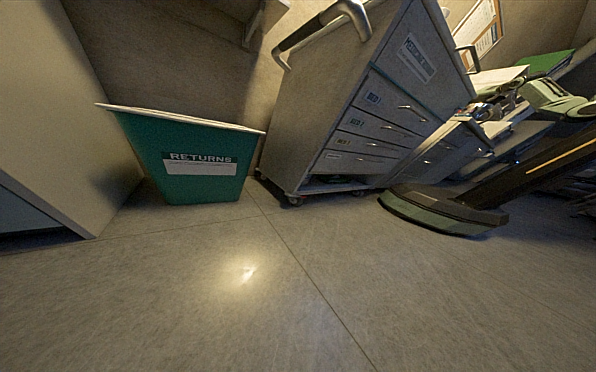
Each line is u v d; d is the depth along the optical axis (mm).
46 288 268
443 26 316
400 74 373
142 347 223
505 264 596
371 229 667
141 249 374
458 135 898
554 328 372
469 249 655
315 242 516
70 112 344
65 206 303
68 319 237
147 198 584
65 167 314
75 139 349
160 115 314
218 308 286
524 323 370
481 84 1074
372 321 313
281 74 651
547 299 460
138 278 310
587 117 527
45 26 307
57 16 340
